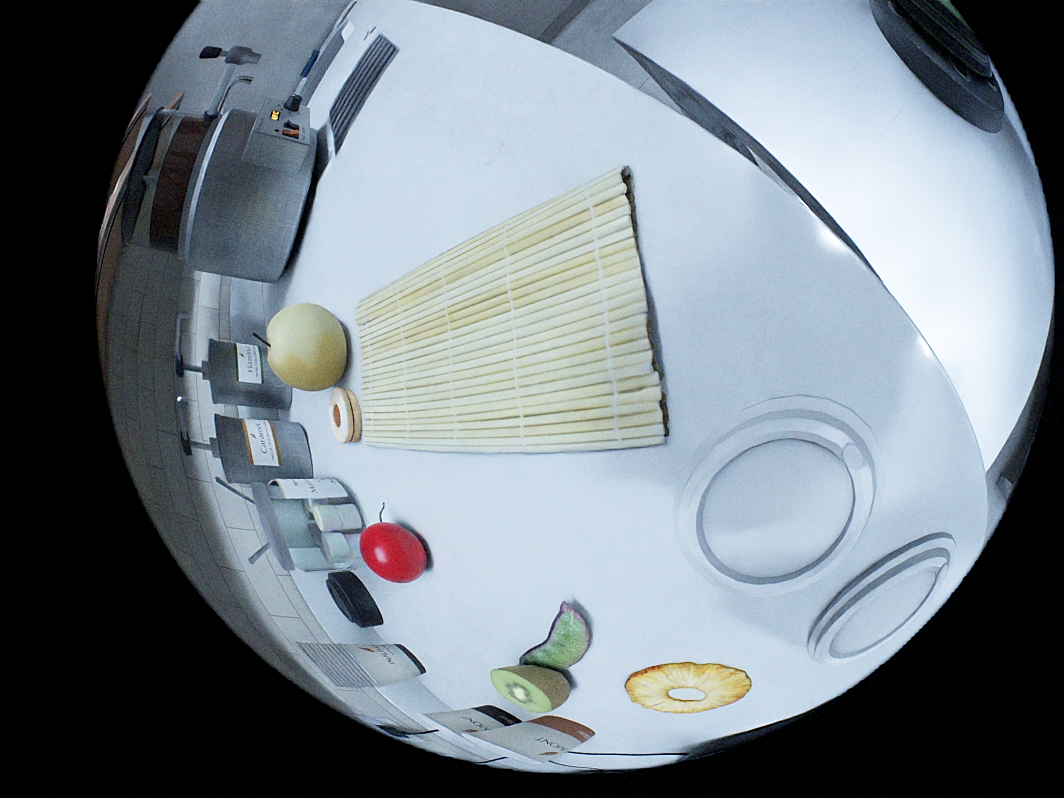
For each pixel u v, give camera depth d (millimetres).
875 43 178
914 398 99
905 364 104
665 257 168
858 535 89
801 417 114
